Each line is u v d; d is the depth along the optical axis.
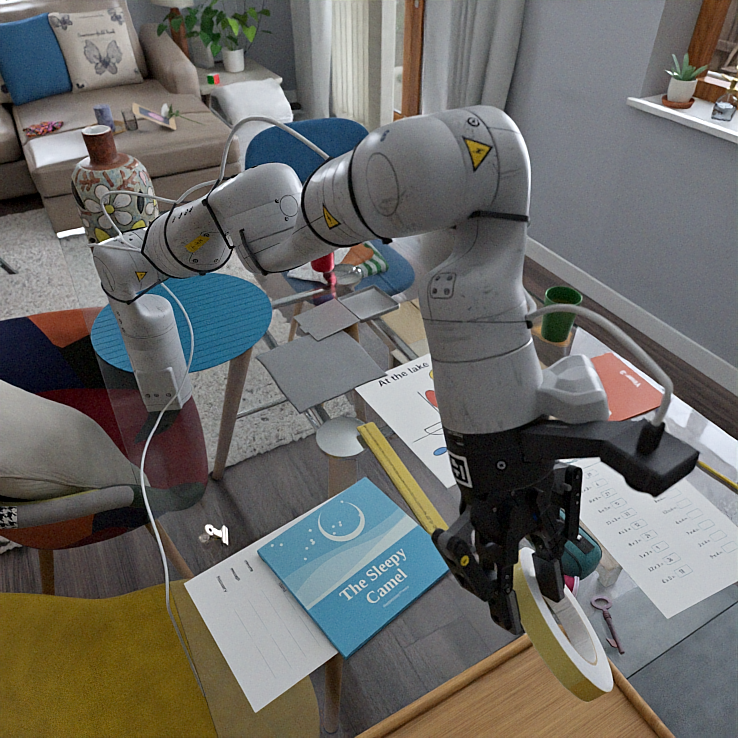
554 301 1.287
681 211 2.245
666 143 2.214
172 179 3.235
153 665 1.058
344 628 0.791
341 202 0.442
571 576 0.845
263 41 4.665
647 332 2.542
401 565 0.861
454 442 0.415
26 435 1.060
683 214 2.242
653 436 0.309
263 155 2.016
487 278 0.374
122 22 3.696
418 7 3.599
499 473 0.403
